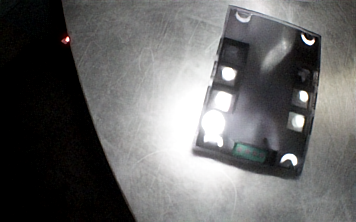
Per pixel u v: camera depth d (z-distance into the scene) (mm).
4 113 1180
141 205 172
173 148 176
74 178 1092
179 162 175
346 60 172
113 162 179
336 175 160
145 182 175
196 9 191
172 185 173
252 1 188
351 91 168
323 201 158
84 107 1138
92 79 190
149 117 181
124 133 181
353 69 170
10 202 1109
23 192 1109
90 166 1093
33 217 1081
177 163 175
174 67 185
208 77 182
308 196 160
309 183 162
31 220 1080
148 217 170
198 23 189
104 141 182
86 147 1108
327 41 176
